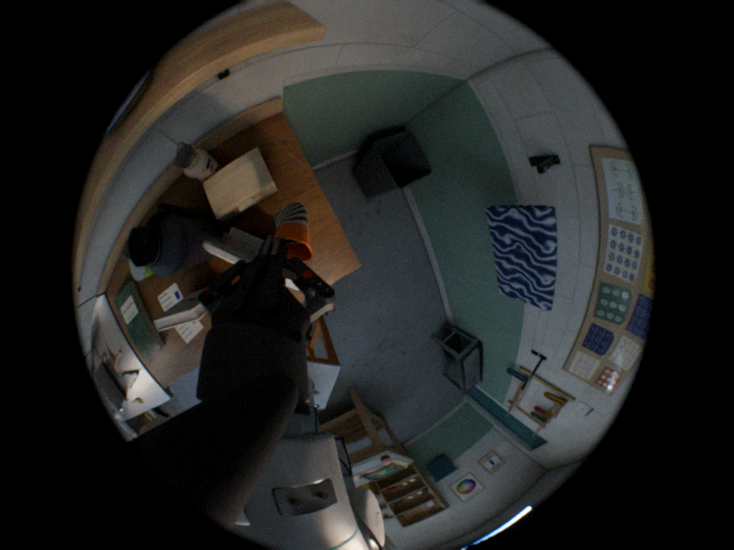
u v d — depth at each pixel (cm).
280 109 35.3
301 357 10.0
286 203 44.3
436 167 102.8
